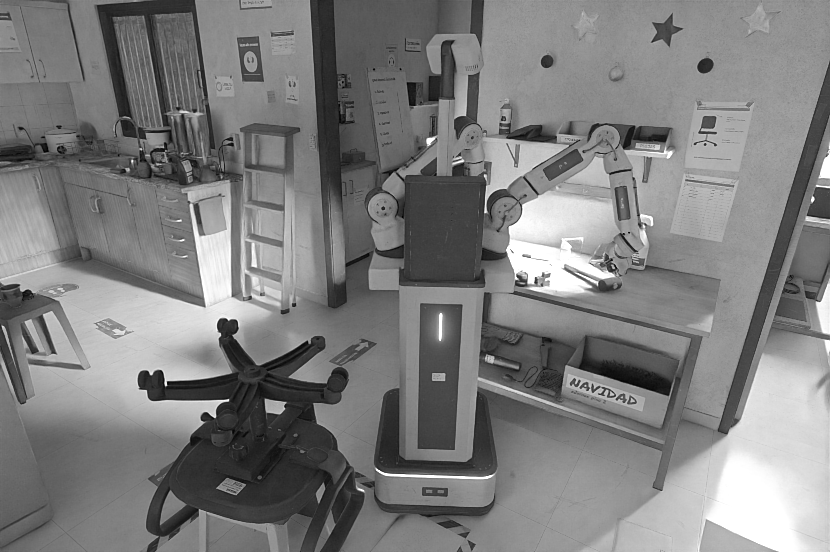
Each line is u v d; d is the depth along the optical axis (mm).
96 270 4418
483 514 2025
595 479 2259
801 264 4020
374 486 2205
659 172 2338
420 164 1814
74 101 4807
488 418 2233
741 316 2349
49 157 4318
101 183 3997
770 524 2048
